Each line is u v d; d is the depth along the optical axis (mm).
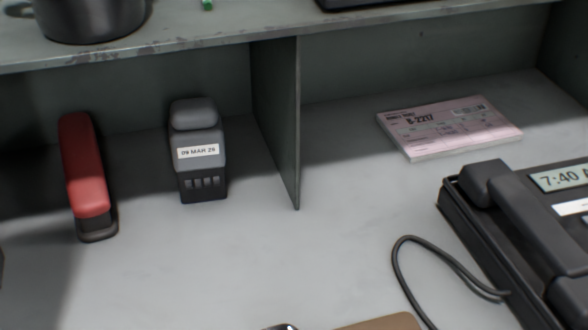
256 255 553
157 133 707
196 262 547
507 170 553
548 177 589
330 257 551
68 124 617
